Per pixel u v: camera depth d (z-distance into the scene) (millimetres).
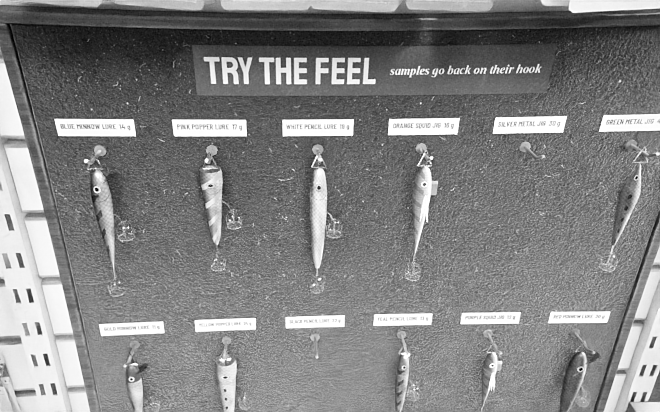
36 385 765
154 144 611
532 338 776
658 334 791
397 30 567
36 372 755
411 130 621
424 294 730
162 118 598
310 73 584
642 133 642
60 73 571
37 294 700
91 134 601
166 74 576
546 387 820
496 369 760
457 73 594
